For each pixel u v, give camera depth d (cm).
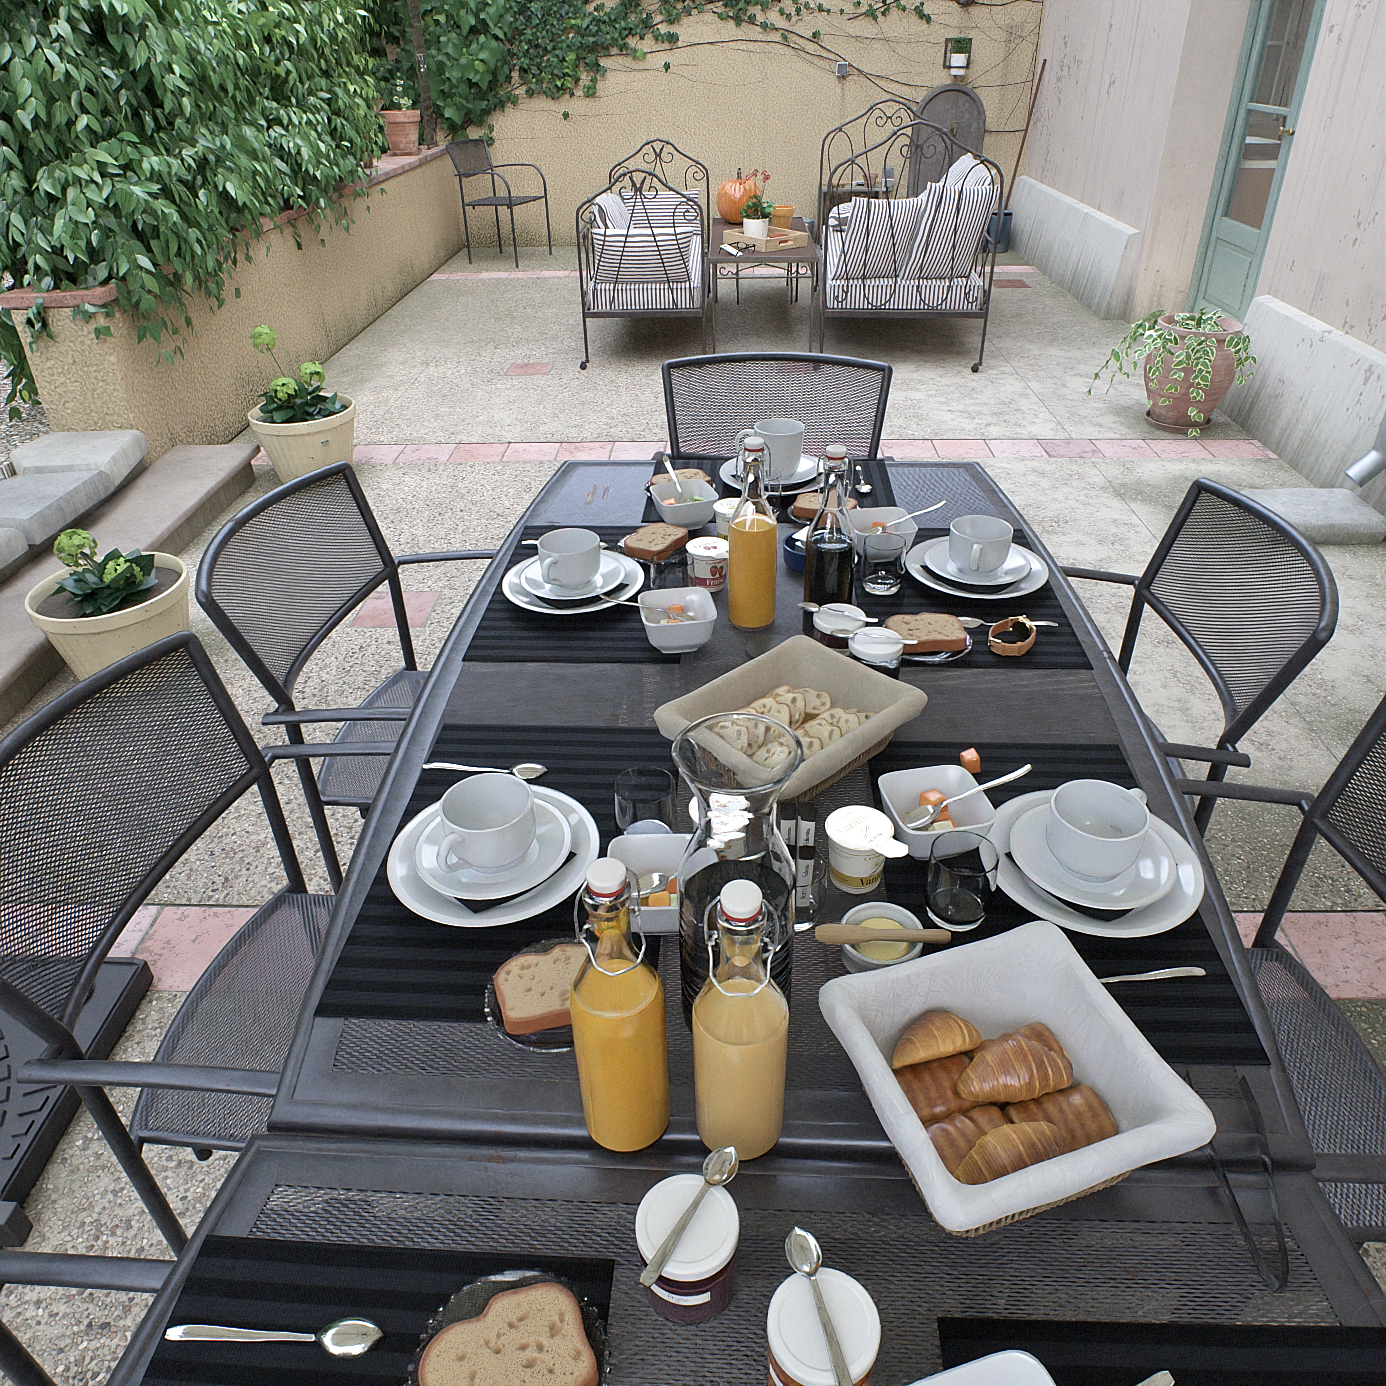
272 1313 67.8
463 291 689.0
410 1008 89.6
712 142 783.5
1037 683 132.0
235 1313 67.8
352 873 104.4
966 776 106.7
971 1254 71.1
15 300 343.8
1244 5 496.1
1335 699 258.2
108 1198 151.8
